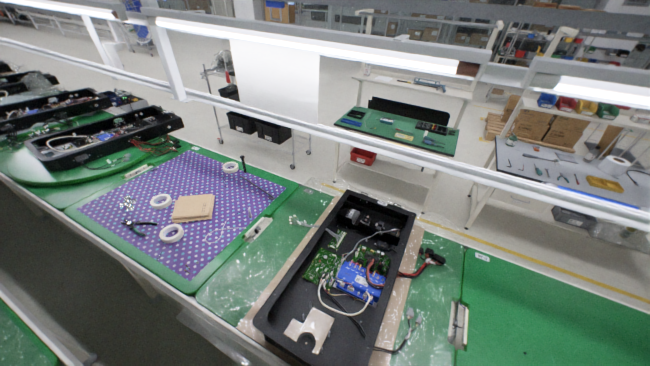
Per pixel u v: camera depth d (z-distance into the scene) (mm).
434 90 2300
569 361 989
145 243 1328
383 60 618
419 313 1108
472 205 2626
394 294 1168
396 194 2989
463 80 6982
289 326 1039
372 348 901
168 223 1442
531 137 3940
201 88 5512
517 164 2161
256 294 1141
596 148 2166
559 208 2454
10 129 2019
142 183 1705
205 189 1687
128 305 1851
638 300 2070
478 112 5163
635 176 2099
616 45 5481
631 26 549
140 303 1866
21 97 2727
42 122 2182
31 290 1904
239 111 1064
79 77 5704
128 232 1379
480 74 539
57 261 2102
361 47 631
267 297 1129
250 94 993
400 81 2455
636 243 2302
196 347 1661
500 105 5549
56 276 1999
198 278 1189
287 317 1064
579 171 2119
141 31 1413
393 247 1375
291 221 1499
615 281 2200
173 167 1863
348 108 5007
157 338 1692
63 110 2261
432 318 1094
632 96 456
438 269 1288
